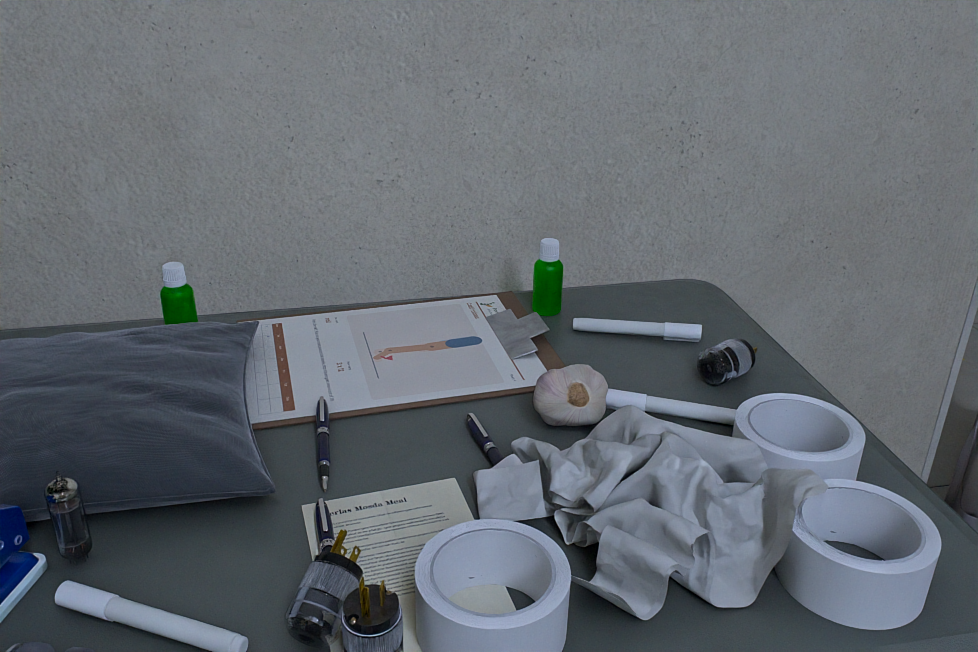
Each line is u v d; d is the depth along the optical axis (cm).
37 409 70.9
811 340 130.8
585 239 116.3
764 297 125.8
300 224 107.8
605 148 111.2
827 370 133.9
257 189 104.9
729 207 118.3
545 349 93.7
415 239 111.6
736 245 121.1
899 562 58.7
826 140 116.7
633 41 105.8
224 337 88.9
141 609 58.6
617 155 111.9
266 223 107.0
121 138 99.5
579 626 59.8
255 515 69.7
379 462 76.1
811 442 77.2
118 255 105.3
